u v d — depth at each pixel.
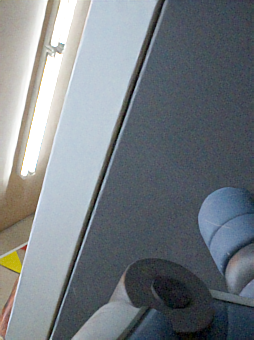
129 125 0.250
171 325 0.104
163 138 0.241
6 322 0.645
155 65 0.231
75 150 0.276
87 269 0.303
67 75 4.805
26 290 0.346
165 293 0.110
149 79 0.235
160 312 0.105
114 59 0.242
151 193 0.256
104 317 0.103
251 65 0.205
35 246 0.324
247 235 0.159
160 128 0.240
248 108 0.212
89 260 0.299
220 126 0.222
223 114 0.220
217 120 0.222
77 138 0.273
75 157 0.278
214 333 0.109
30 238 0.324
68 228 0.300
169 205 0.252
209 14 0.208
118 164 0.262
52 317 0.339
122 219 0.273
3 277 5.163
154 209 0.259
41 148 5.178
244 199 0.169
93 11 0.240
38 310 0.346
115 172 0.265
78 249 0.304
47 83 4.476
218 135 0.224
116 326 0.100
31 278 0.338
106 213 0.278
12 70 4.243
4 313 0.650
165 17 0.220
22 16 3.973
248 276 0.152
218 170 0.230
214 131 0.225
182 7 0.214
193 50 0.218
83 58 0.253
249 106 0.212
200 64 0.218
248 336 0.111
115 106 0.251
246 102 0.212
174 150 0.240
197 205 0.243
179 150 0.238
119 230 0.277
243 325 0.112
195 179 0.239
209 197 0.174
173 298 0.109
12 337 0.377
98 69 0.250
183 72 0.224
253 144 0.216
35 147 4.922
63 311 0.330
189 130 0.232
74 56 4.717
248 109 0.212
